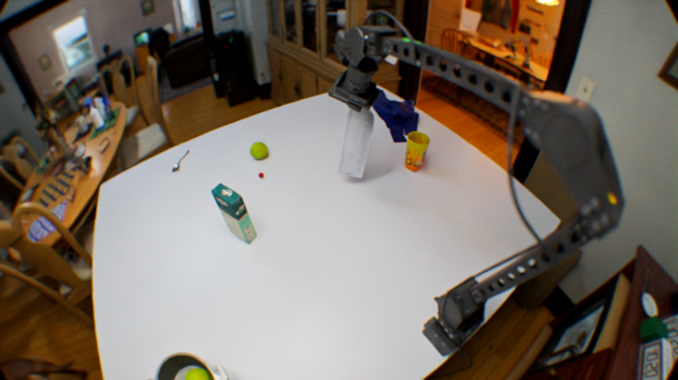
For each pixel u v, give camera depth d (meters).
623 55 0.457
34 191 0.888
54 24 2.450
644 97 0.441
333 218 0.813
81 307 1.124
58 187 0.926
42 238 0.675
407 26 1.428
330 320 0.594
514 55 2.340
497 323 1.206
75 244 0.738
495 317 1.234
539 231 0.748
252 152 0.967
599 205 0.153
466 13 3.961
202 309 0.594
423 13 1.371
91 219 1.393
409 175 0.944
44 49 2.577
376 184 0.912
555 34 2.959
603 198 0.148
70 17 2.636
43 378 0.457
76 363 0.826
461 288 0.443
